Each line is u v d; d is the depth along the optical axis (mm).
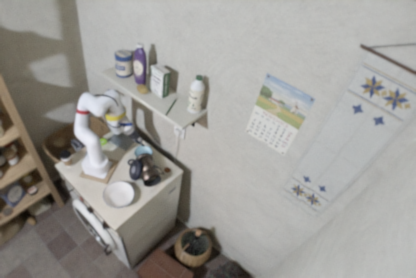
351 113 811
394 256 471
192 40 1087
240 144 1243
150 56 1314
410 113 687
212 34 1007
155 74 1200
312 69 831
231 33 952
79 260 1744
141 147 1591
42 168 1627
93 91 1971
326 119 883
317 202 1106
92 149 1235
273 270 1569
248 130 1159
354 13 659
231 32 949
